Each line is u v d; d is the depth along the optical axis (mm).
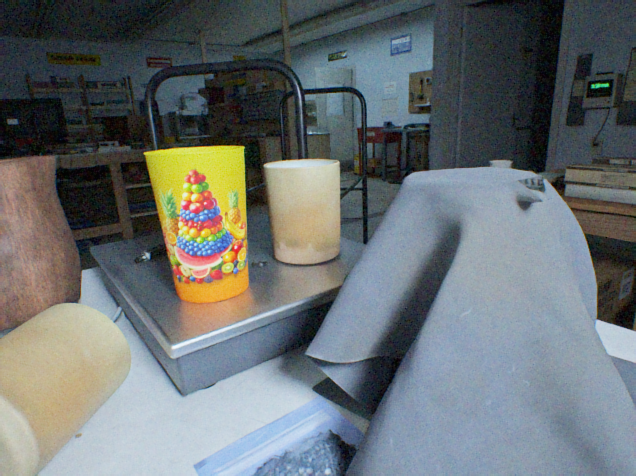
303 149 1148
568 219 242
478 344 206
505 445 205
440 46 3911
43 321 277
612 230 1325
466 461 201
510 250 210
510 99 4368
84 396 262
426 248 235
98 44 7985
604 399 193
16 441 216
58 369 251
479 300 206
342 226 4376
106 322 299
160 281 402
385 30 7371
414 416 200
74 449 272
